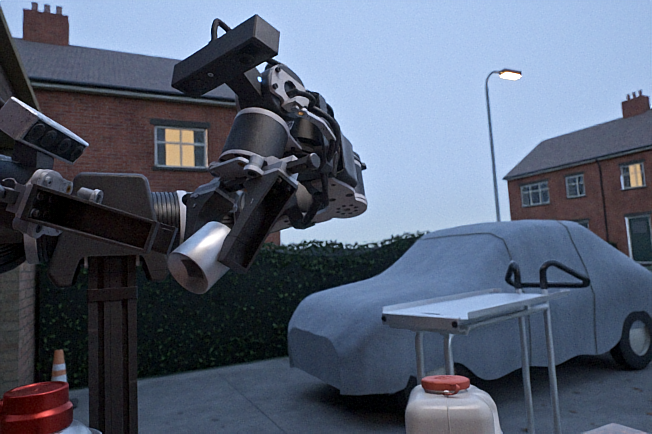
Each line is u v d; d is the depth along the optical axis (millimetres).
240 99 469
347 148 603
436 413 465
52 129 365
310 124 523
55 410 346
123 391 631
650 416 2872
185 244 362
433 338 2941
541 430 2755
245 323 5112
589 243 3917
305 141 523
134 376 631
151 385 4302
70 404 363
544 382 3724
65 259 589
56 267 584
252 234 385
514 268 2021
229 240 367
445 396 486
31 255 593
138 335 4629
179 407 3589
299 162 378
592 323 3636
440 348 2952
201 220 424
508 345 3197
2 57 2850
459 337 3025
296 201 653
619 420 2838
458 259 3583
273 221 384
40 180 350
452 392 501
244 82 441
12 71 3055
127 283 648
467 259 3495
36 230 335
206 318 4923
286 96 457
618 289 3801
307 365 3432
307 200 674
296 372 4510
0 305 3470
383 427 2947
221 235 375
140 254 629
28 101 3605
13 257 602
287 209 656
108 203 619
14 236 575
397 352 2847
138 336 4628
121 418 618
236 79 441
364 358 2836
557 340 3416
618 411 2990
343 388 2893
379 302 3009
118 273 637
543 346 3342
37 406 339
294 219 657
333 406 3418
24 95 3479
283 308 5332
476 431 452
